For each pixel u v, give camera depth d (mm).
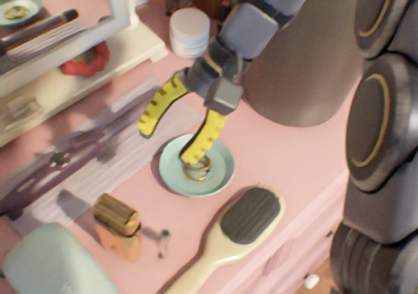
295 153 814
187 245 717
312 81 721
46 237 614
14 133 772
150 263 700
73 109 833
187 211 746
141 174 775
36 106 795
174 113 838
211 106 453
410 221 183
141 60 876
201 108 851
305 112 796
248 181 780
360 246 209
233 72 489
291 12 486
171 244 717
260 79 785
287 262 980
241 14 494
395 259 182
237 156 804
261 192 746
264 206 731
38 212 727
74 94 814
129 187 761
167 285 684
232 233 707
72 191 748
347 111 868
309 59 682
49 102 801
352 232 225
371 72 212
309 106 780
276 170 794
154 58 892
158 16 964
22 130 780
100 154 786
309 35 645
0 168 765
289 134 834
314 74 707
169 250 712
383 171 191
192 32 870
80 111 832
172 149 785
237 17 496
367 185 202
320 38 641
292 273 1069
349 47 652
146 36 892
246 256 714
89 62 851
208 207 752
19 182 751
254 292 934
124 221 616
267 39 505
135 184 765
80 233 717
